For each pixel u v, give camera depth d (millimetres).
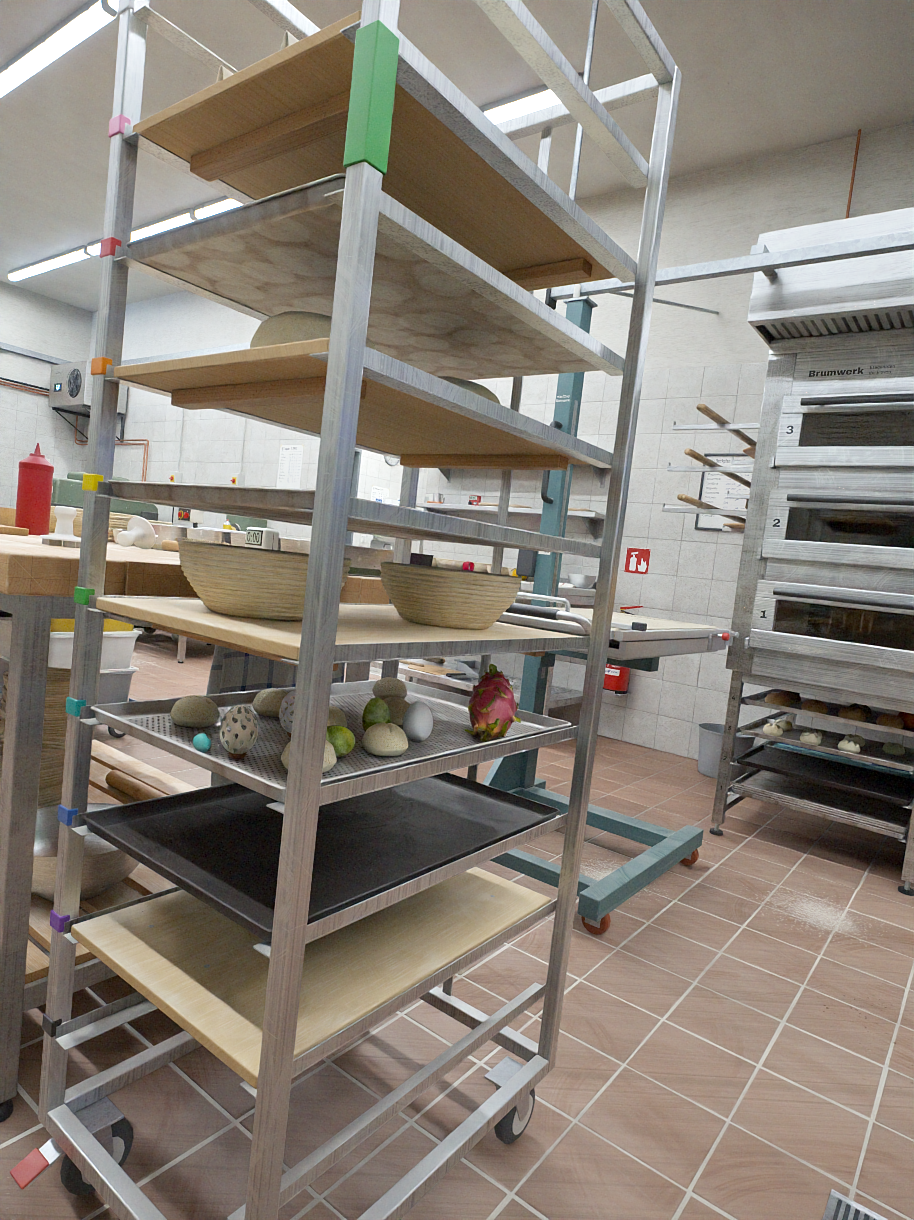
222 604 889
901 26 2940
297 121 808
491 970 1733
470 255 819
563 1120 1284
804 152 3790
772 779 3058
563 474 2709
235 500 780
